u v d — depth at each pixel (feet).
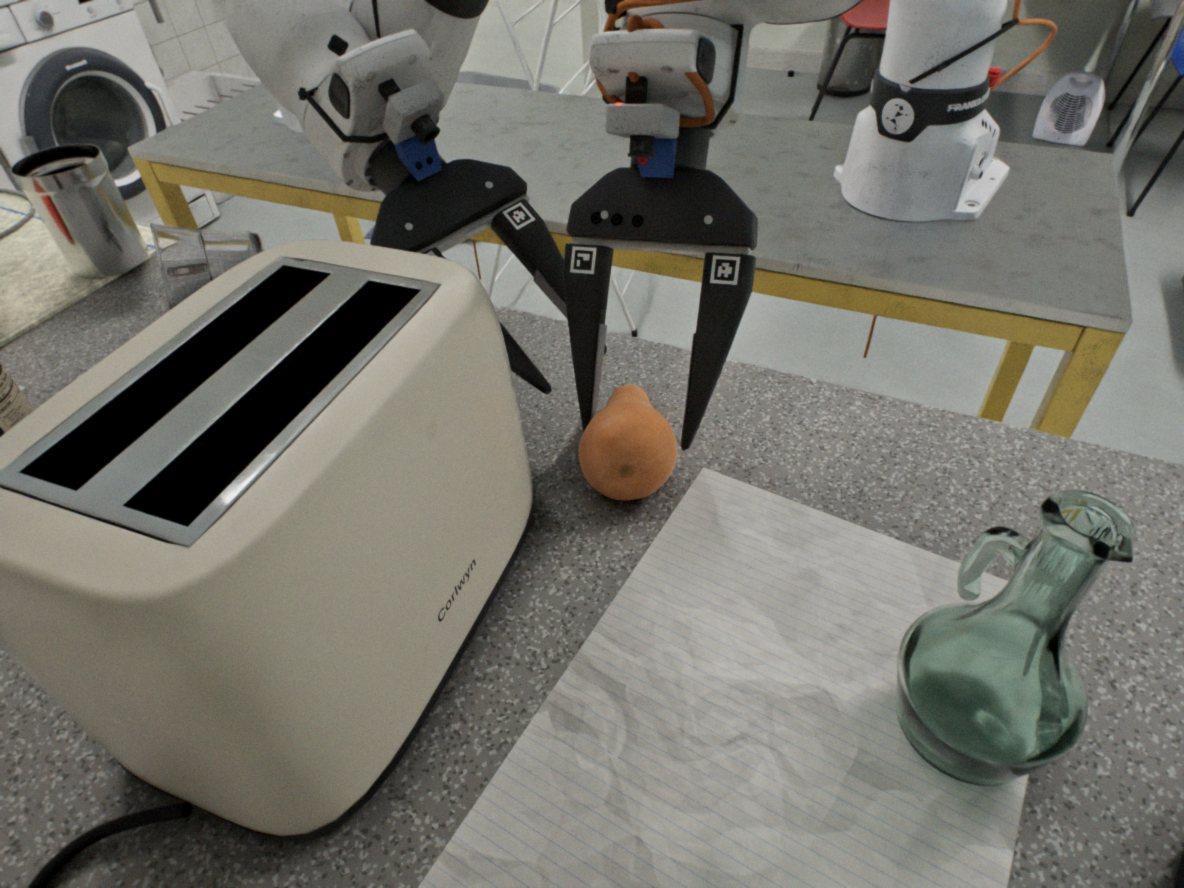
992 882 1.141
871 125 2.798
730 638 1.465
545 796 1.263
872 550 1.603
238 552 0.879
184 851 1.227
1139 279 7.584
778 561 1.593
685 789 1.261
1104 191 2.941
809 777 1.266
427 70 1.721
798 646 1.445
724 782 1.266
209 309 1.369
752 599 1.527
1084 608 1.478
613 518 1.702
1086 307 2.385
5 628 0.946
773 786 1.258
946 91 2.552
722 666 1.422
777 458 1.817
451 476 1.247
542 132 3.637
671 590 1.552
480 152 3.496
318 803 1.150
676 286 7.882
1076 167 3.103
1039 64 11.062
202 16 10.622
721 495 1.737
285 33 1.768
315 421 1.039
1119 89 10.807
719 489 1.751
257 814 1.131
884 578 1.550
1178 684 1.356
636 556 1.621
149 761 1.124
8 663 1.499
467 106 3.941
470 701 1.395
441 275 1.308
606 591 1.559
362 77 1.603
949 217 2.830
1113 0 10.250
